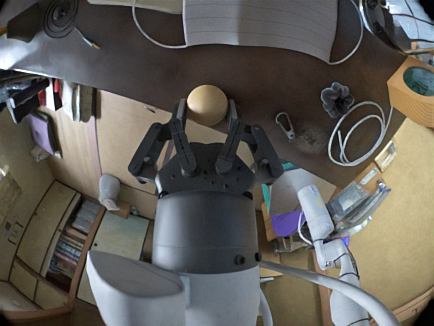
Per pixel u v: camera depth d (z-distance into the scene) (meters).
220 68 0.162
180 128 0.140
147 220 2.495
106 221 2.104
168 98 0.188
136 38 0.133
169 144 1.412
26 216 1.135
